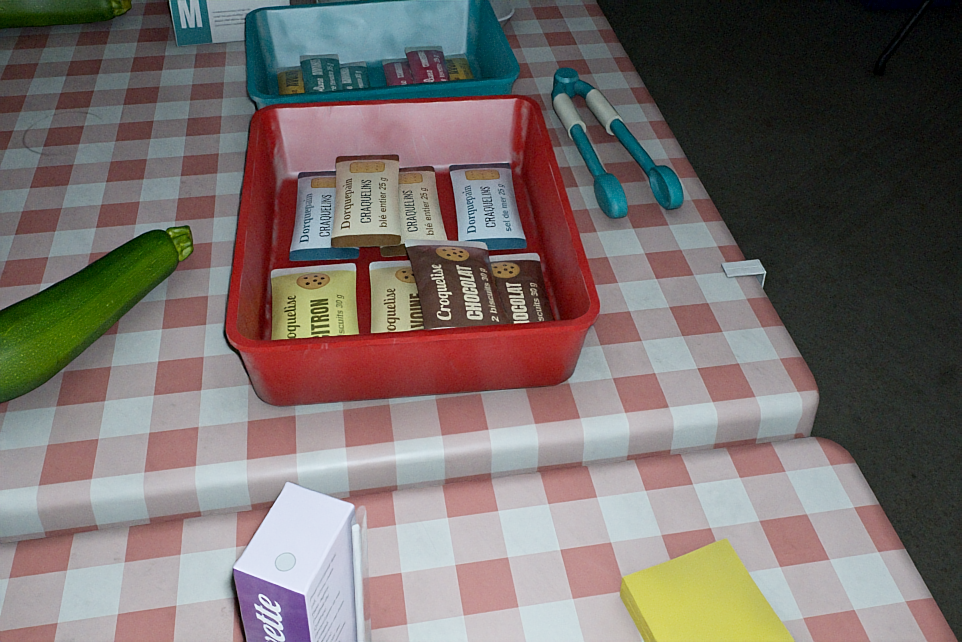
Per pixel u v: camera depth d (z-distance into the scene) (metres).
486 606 0.544
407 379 0.643
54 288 0.660
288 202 0.821
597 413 0.655
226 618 0.534
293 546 0.437
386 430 0.638
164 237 0.727
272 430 0.636
